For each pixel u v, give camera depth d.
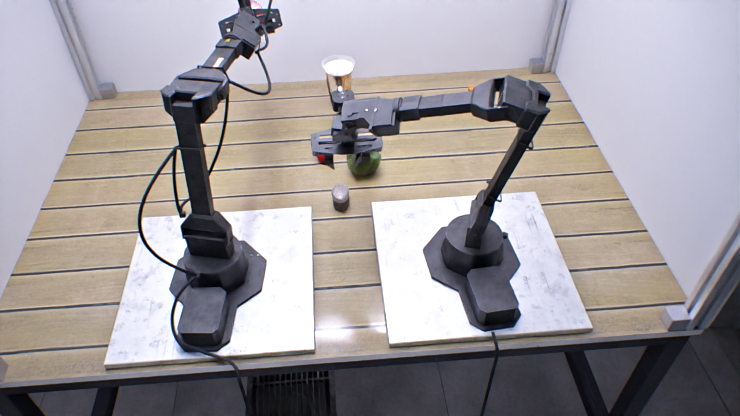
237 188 1.566
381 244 1.388
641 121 1.416
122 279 1.351
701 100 1.181
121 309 1.271
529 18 1.838
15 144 1.426
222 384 2.022
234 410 1.953
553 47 1.880
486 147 1.665
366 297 1.299
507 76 1.058
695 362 2.040
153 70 1.869
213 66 1.160
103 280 1.351
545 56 1.902
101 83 1.888
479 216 1.201
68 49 1.754
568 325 1.215
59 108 1.670
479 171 1.592
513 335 1.207
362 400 1.968
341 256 1.386
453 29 1.845
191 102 1.072
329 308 1.280
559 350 1.256
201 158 1.118
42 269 1.379
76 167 1.644
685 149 1.246
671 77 1.279
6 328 1.262
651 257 1.362
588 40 1.673
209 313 1.191
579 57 1.740
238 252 1.270
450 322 1.227
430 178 1.576
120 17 1.741
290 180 1.584
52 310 1.293
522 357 2.070
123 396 1.999
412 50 1.886
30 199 1.479
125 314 1.261
